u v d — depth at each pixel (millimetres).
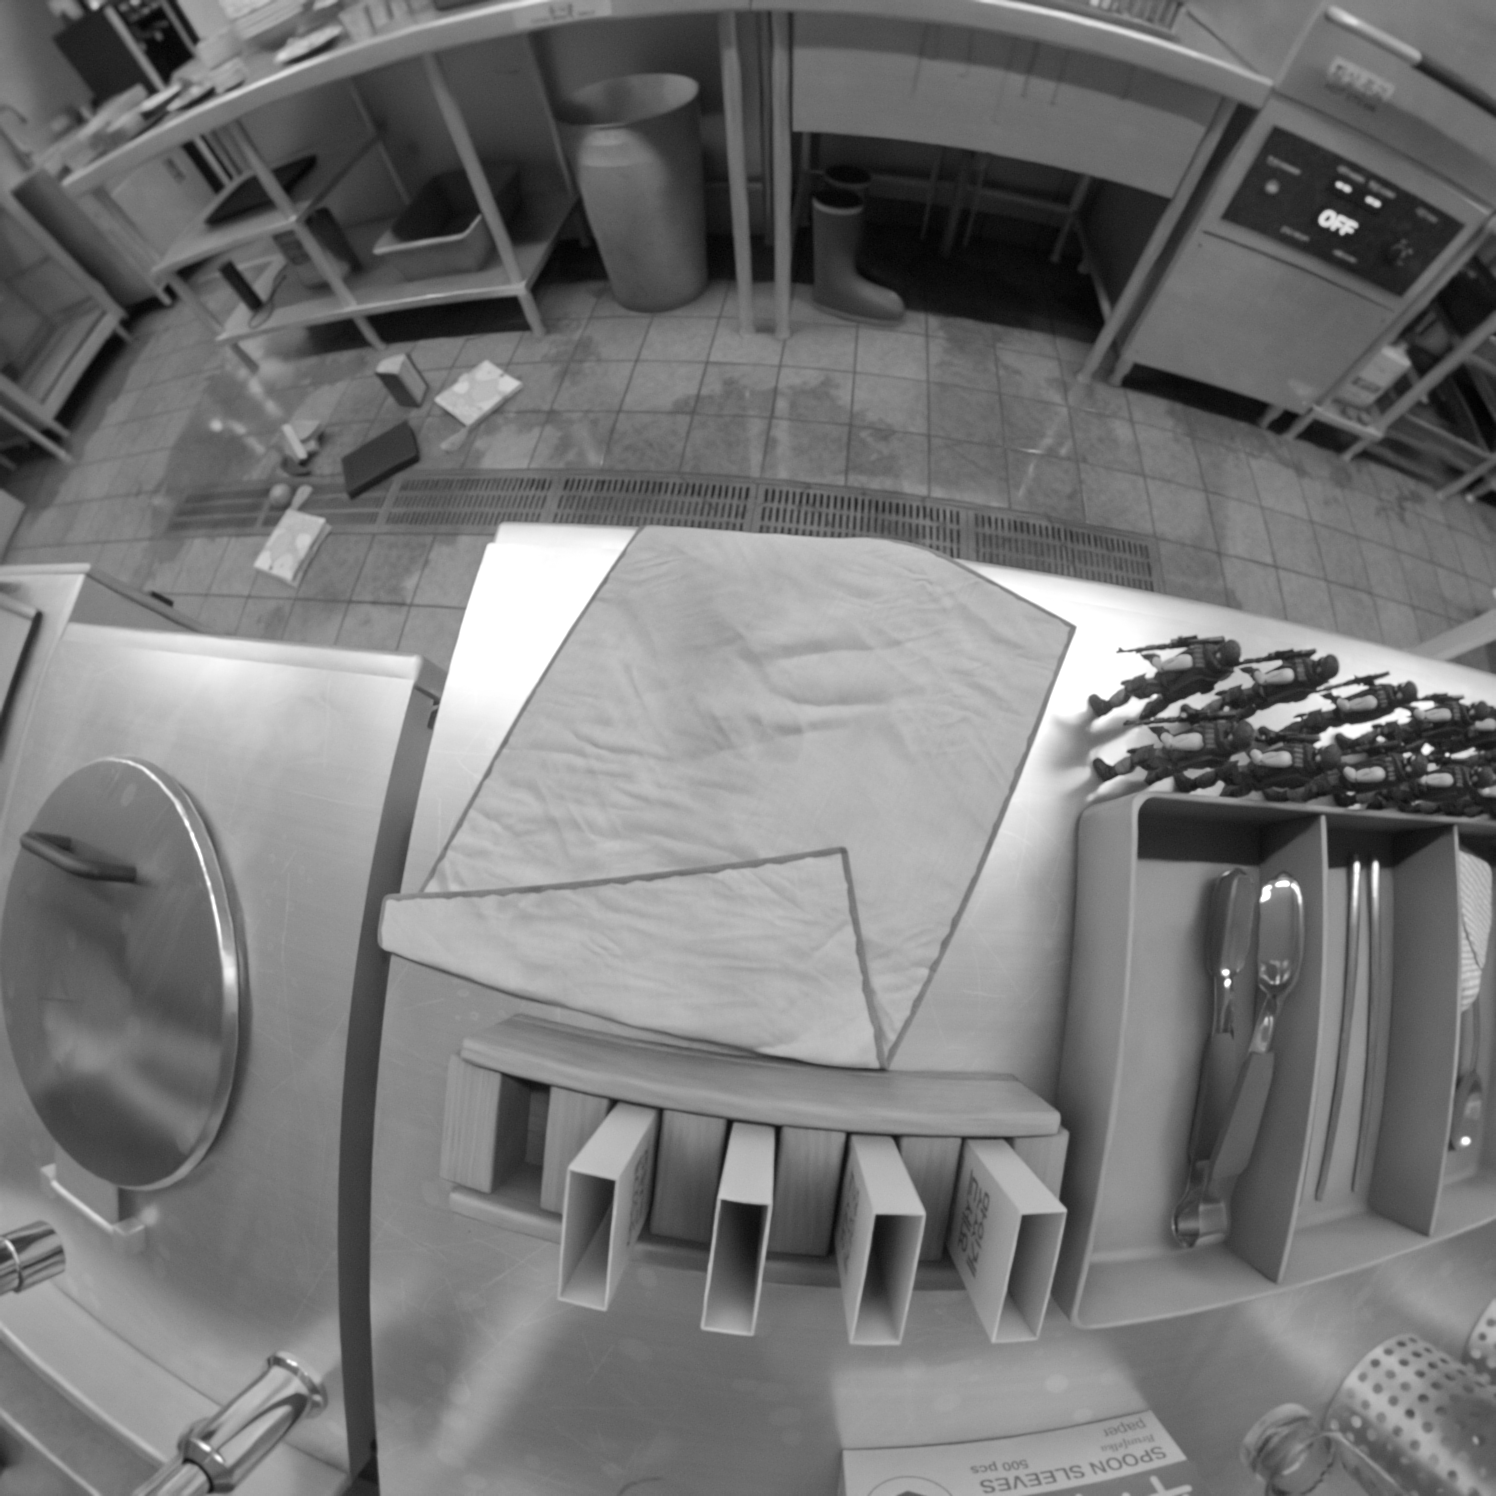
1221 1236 212
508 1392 217
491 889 300
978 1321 232
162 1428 151
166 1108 240
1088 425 1423
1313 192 736
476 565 1323
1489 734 235
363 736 328
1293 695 248
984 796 312
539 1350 227
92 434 1616
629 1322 235
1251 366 1219
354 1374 223
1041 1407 210
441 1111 268
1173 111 715
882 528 1402
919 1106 222
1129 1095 262
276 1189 248
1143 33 606
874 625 340
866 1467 193
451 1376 218
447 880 303
